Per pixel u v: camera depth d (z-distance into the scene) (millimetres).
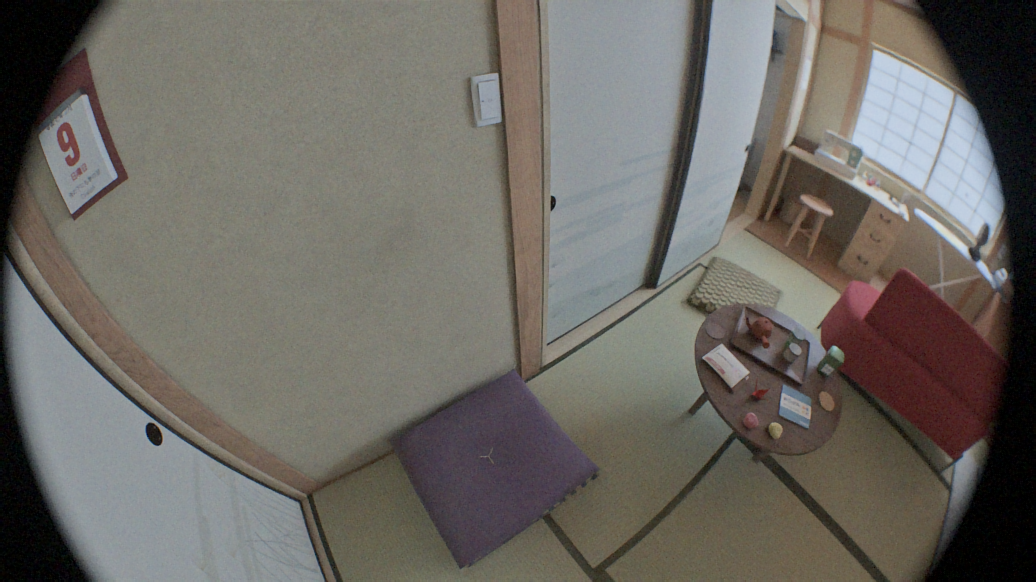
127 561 199
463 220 827
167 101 296
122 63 193
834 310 1233
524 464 1015
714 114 1199
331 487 1141
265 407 776
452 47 542
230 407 699
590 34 748
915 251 1410
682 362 1493
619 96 948
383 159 617
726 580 756
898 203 1364
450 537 852
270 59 375
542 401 1419
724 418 939
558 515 1054
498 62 612
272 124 447
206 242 478
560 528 1030
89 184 239
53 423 177
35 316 188
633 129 1078
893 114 1190
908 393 799
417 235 776
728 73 1081
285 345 720
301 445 947
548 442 1065
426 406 1220
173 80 283
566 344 1638
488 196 825
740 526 894
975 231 767
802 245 2148
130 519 273
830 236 2213
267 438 839
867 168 1615
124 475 321
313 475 1077
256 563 582
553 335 1613
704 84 1039
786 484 960
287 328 700
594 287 1568
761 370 1042
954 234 894
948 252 1079
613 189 1217
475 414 1163
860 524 691
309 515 1038
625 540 953
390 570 908
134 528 269
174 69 273
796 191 2375
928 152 1020
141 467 387
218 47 304
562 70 787
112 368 398
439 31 507
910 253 1465
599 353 1583
